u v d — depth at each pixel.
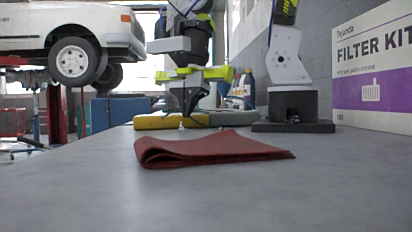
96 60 4.535
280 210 0.162
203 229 0.140
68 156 0.341
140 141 0.354
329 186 0.203
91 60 4.525
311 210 0.160
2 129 9.965
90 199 0.187
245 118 0.674
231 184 0.213
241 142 0.357
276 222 0.146
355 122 0.603
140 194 0.195
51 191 0.204
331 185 0.206
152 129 0.638
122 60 5.902
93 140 0.483
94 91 9.990
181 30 0.636
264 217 0.153
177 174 0.246
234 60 2.732
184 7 0.609
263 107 0.824
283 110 0.555
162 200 0.182
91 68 4.527
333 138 0.446
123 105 2.510
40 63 4.702
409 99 0.446
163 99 9.809
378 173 0.233
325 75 0.948
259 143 0.344
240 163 0.283
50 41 5.124
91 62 4.526
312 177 0.228
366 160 0.283
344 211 0.157
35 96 5.410
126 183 0.222
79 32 4.801
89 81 4.569
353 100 0.608
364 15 0.557
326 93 0.945
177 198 0.185
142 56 5.894
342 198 0.178
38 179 0.237
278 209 0.163
